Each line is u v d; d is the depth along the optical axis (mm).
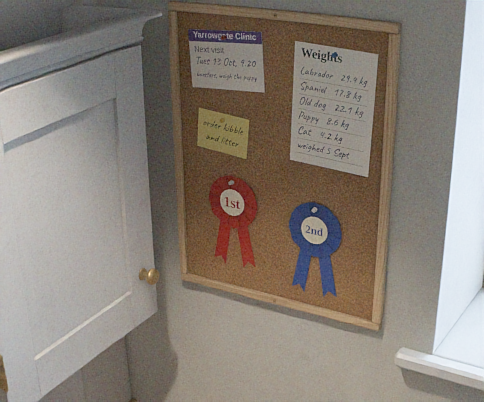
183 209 1676
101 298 1539
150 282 1601
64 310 1454
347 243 1544
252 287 1694
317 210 1535
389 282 1553
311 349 1710
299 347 1722
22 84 1211
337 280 1592
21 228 1306
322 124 1451
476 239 1657
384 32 1322
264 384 1814
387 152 1414
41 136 1288
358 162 1454
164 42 1532
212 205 1642
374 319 1585
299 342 1716
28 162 1279
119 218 1523
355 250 1543
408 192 1450
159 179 1689
